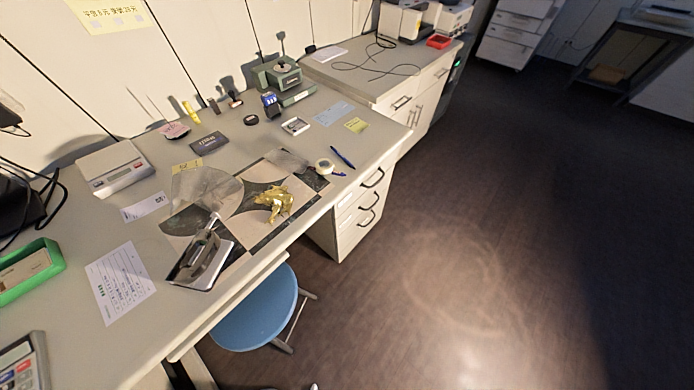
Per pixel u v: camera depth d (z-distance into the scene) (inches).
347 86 36.95
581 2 98.19
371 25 52.30
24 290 17.39
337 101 36.24
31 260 18.91
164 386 32.07
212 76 32.54
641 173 69.89
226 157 27.55
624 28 80.66
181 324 16.73
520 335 41.81
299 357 38.53
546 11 87.24
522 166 69.75
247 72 36.11
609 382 38.08
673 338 42.48
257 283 20.94
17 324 16.34
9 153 22.34
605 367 39.33
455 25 54.17
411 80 40.33
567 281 48.33
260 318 26.85
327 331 41.02
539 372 38.54
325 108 34.89
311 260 48.98
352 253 50.32
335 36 45.90
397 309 43.70
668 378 38.72
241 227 21.79
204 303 17.65
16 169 23.24
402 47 47.13
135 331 16.36
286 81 33.82
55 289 17.85
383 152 29.21
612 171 69.94
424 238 53.29
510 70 111.84
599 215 59.39
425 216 57.09
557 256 51.79
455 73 63.57
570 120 86.51
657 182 67.75
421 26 52.04
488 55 108.81
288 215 22.82
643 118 89.41
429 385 36.94
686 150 77.86
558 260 51.20
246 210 22.99
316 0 38.47
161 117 30.48
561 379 38.08
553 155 73.51
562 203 61.39
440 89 59.05
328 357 38.69
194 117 30.48
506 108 90.02
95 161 24.68
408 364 38.52
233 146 28.80
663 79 81.49
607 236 55.56
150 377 31.26
